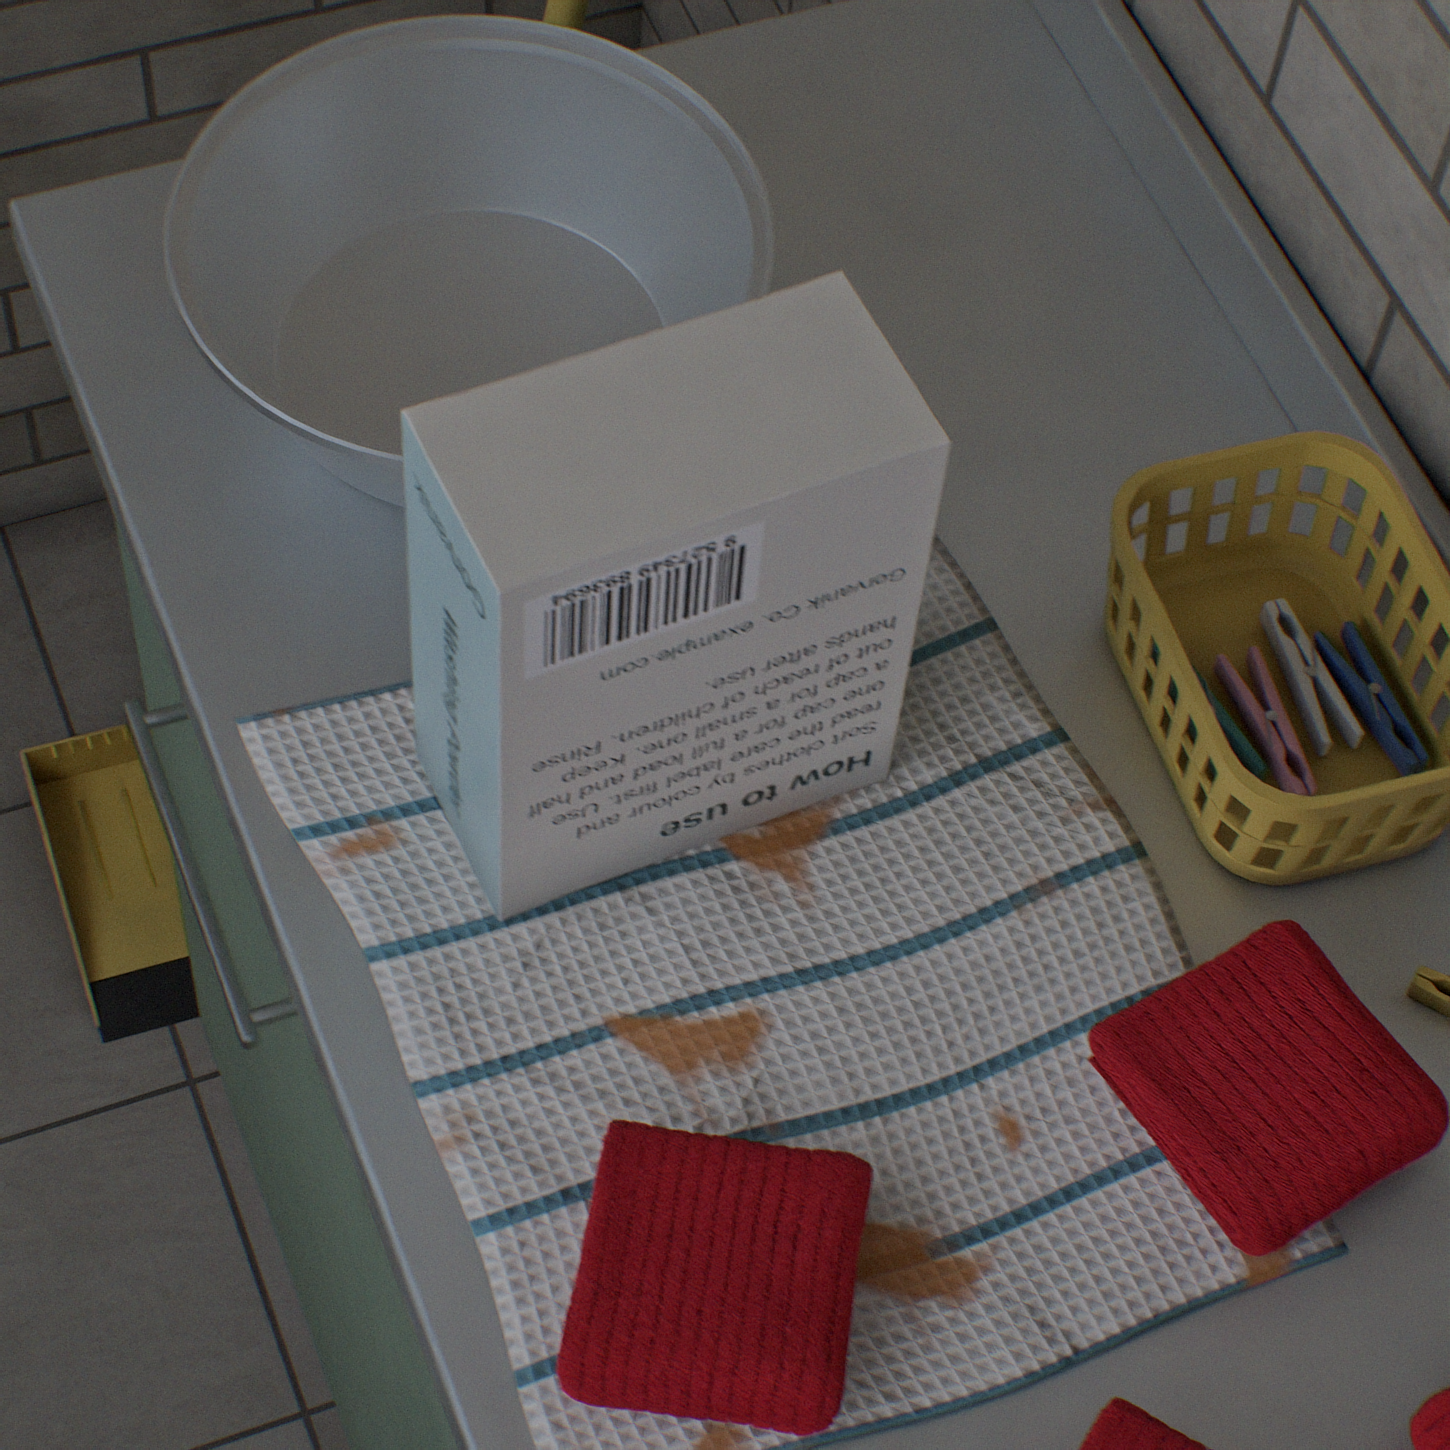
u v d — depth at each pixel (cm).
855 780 126.9
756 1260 112.4
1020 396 139.7
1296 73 133.4
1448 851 127.9
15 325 221.3
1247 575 134.6
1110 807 127.8
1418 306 129.3
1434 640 132.8
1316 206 135.1
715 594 111.0
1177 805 128.4
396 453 125.3
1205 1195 117.2
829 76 149.7
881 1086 120.5
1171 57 144.0
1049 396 139.8
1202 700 122.2
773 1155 115.0
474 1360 113.7
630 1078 120.1
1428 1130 117.3
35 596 235.2
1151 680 131.3
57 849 223.0
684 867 125.3
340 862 124.4
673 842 124.4
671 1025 121.4
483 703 112.4
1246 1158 115.8
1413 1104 117.2
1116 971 123.7
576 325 140.0
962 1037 121.8
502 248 142.2
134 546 132.8
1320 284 136.8
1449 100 122.5
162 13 203.0
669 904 124.3
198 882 137.3
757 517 108.3
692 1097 119.8
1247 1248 115.5
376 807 125.9
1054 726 129.8
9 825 224.3
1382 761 129.8
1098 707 130.8
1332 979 120.4
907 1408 113.4
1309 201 135.6
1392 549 129.6
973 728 129.6
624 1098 119.6
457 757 119.5
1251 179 140.1
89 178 212.4
